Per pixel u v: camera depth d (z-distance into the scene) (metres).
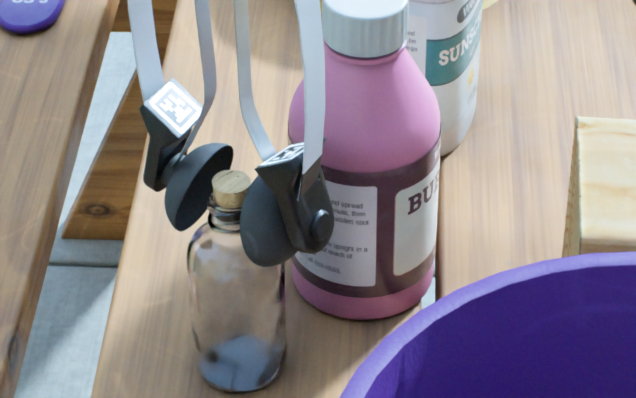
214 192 0.657
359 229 0.705
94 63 1.450
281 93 0.875
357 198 0.694
